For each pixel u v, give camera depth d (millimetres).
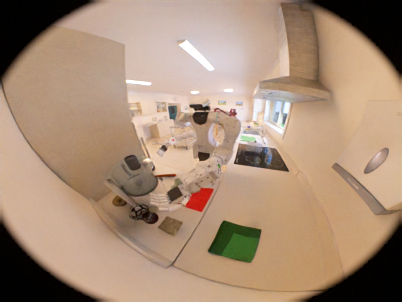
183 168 2060
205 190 544
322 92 269
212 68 1463
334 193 213
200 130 730
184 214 386
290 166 706
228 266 135
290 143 826
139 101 3169
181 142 3179
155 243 225
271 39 394
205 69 1584
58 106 163
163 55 877
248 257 152
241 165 809
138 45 519
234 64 1255
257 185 549
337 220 127
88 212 208
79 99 233
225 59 1085
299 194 408
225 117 584
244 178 626
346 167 155
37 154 125
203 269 129
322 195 278
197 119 666
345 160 165
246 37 455
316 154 425
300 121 644
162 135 4252
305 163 526
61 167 220
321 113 371
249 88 3171
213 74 1909
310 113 488
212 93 5005
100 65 220
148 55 800
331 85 222
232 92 4429
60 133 205
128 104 494
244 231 271
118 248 118
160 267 109
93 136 360
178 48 737
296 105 682
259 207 391
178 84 2792
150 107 3472
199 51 848
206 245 230
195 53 862
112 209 353
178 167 2097
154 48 656
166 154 2700
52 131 171
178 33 429
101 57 193
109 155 468
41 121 120
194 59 1107
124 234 216
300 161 598
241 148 1136
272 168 724
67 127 229
